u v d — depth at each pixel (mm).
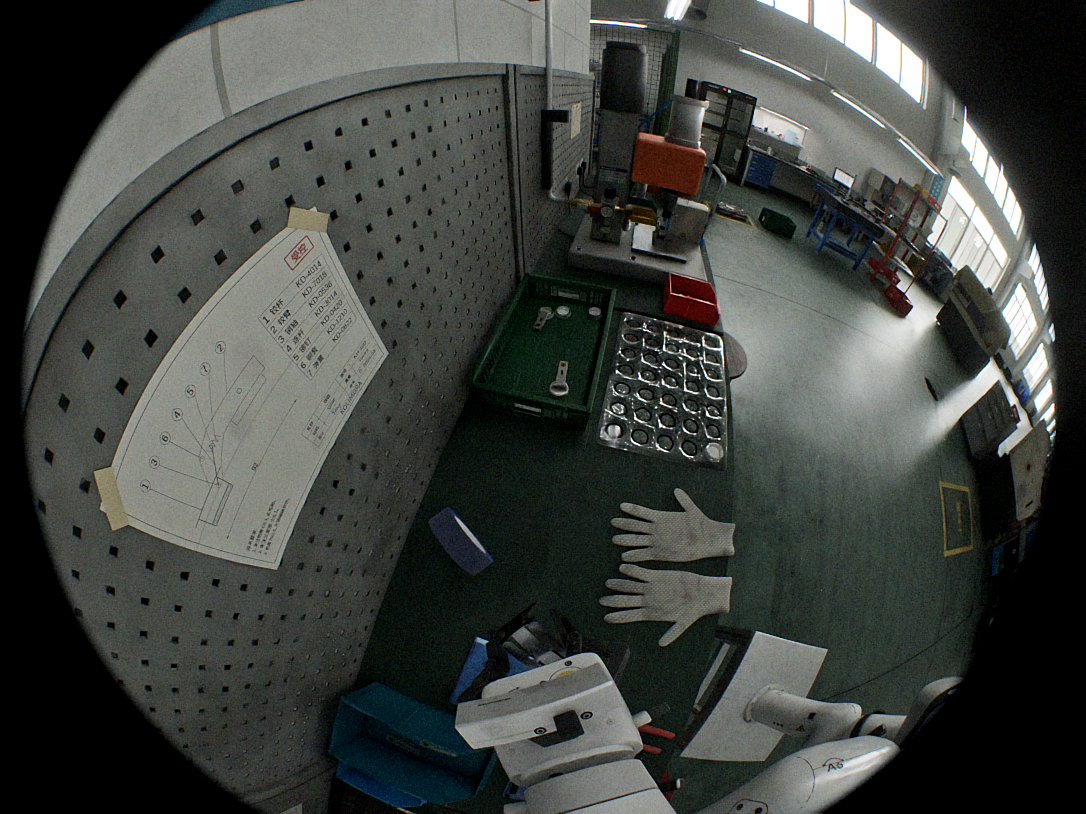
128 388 76
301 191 175
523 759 96
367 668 359
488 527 528
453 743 234
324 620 285
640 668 373
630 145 651
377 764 188
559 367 688
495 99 389
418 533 518
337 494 317
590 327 780
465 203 443
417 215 342
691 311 796
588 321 793
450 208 408
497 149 473
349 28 114
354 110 177
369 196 253
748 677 400
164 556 91
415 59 223
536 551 503
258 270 166
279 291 193
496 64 324
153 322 90
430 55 238
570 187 1058
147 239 65
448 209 404
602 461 597
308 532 269
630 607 440
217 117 76
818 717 162
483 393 608
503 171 531
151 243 70
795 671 372
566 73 634
